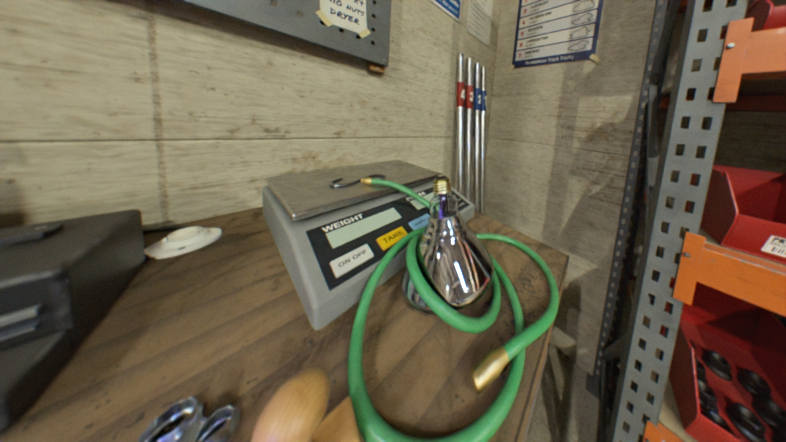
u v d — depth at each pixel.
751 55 0.265
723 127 0.579
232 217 0.356
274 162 0.412
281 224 0.247
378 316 0.203
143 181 0.296
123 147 0.280
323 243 0.226
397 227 0.287
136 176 0.291
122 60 0.272
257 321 0.189
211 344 0.168
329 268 0.204
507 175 1.071
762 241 0.276
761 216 0.403
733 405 0.362
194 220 0.338
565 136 0.871
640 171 0.703
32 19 0.227
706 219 0.352
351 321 0.196
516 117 1.029
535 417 0.688
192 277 0.229
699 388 0.380
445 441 0.122
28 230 0.174
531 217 0.983
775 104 0.497
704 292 0.529
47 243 0.168
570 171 0.859
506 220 1.080
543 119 0.935
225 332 0.177
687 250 0.305
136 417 0.126
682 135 0.308
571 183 0.857
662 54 0.602
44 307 0.143
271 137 0.404
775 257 0.274
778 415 0.352
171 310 0.192
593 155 0.800
